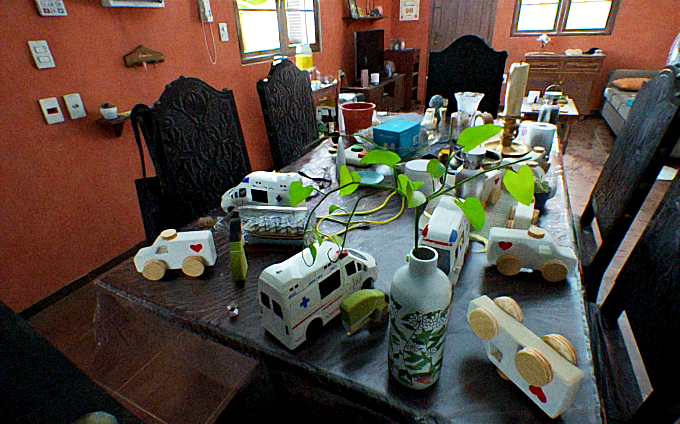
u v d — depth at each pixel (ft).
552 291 2.420
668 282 2.629
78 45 5.897
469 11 16.747
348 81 15.187
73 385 0.587
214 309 2.385
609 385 2.850
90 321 5.823
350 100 12.898
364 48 14.487
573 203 8.809
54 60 5.634
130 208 7.224
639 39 14.551
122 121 6.384
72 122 6.013
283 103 5.963
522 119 11.874
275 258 2.881
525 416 1.675
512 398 1.756
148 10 6.856
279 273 1.962
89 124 6.258
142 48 6.825
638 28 14.425
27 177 5.579
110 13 6.255
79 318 5.893
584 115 15.478
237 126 5.025
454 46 6.905
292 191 1.750
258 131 10.419
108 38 6.296
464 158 2.872
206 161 4.567
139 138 4.063
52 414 0.556
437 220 2.470
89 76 6.126
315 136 6.962
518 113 4.471
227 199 3.447
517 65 4.272
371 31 14.822
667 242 2.778
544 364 1.549
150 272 2.649
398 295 1.603
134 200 7.273
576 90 15.121
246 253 2.960
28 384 0.559
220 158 4.774
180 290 2.572
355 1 13.750
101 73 6.291
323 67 13.121
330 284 2.142
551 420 1.654
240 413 2.749
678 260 2.580
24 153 5.492
